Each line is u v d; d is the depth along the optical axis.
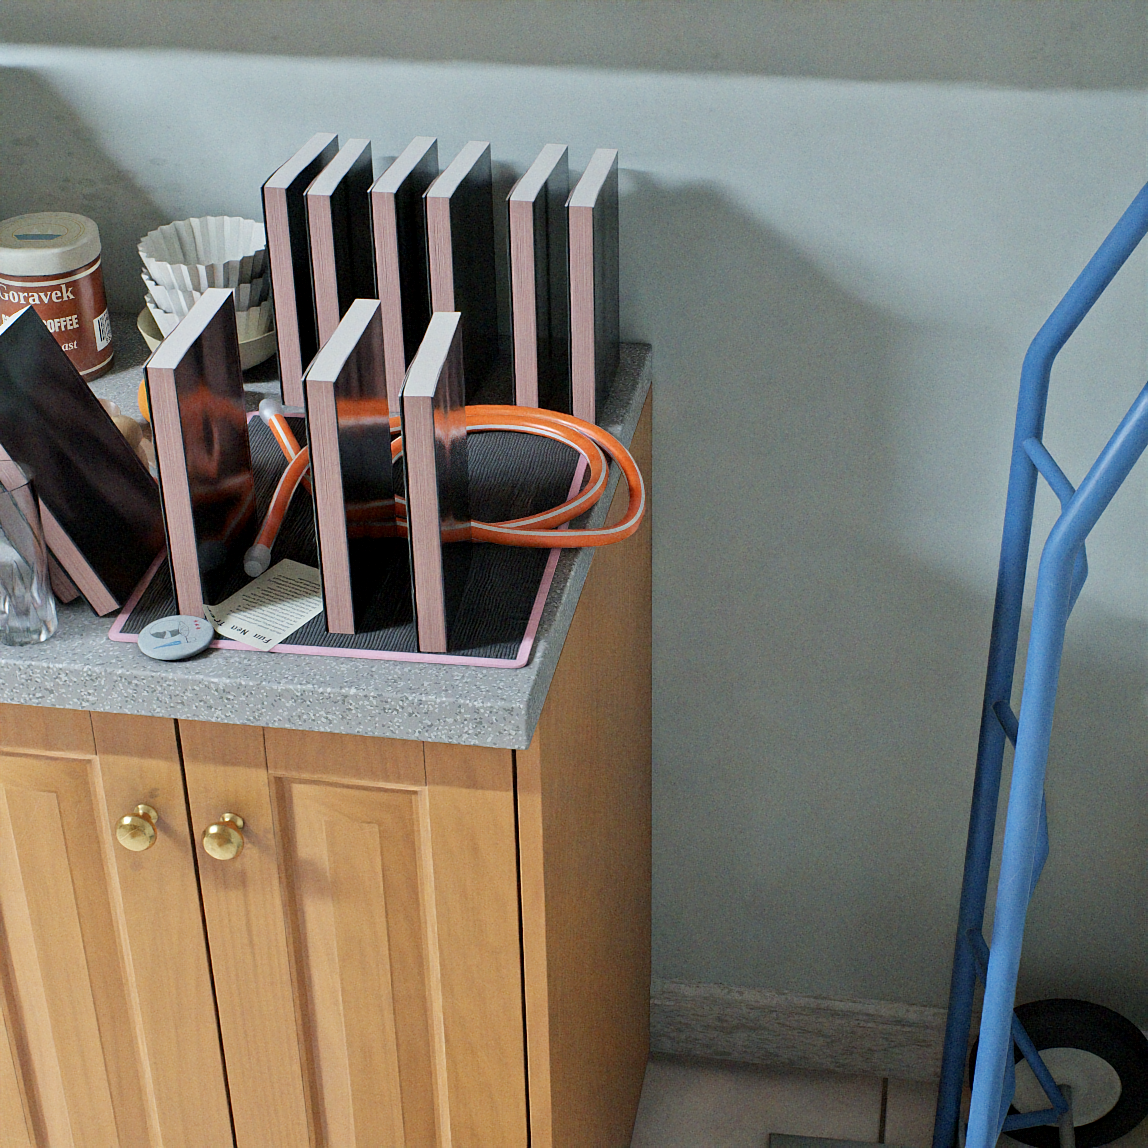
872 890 2.310
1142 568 2.049
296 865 1.672
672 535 2.124
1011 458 1.864
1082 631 2.097
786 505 2.083
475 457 1.812
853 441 2.034
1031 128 1.847
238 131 1.981
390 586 1.631
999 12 1.801
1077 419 1.981
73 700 1.563
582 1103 1.932
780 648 2.170
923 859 2.276
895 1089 2.413
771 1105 2.395
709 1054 2.458
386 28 1.904
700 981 2.420
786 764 2.244
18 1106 1.864
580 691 1.732
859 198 1.908
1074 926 2.287
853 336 1.978
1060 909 2.278
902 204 1.903
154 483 1.697
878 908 2.322
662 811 2.305
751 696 2.207
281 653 1.557
